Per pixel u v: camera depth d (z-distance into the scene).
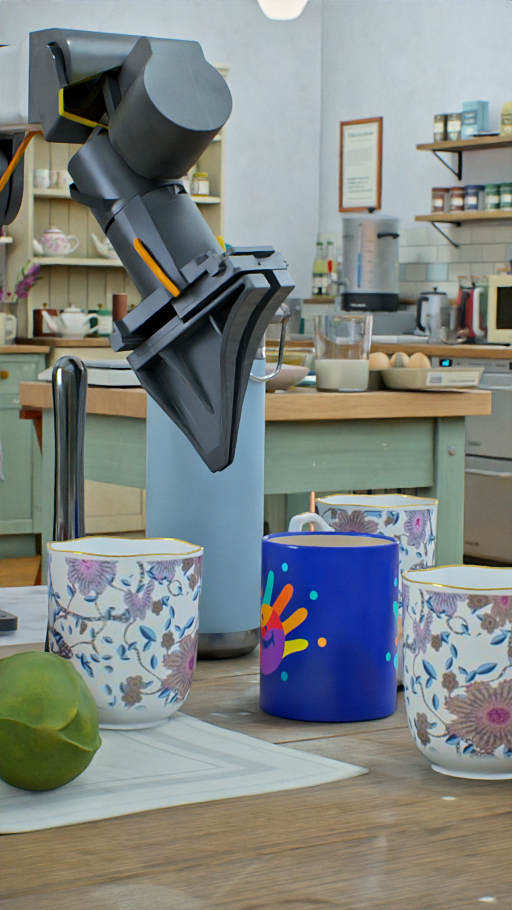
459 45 8.545
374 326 8.536
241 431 1.320
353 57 9.196
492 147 8.313
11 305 8.261
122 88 1.186
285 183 9.352
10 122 1.322
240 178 9.215
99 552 1.161
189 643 1.108
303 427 3.208
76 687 0.947
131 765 1.020
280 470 3.190
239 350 1.201
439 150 8.478
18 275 8.216
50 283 8.702
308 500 3.771
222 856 0.856
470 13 8.476
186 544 1.147
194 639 1.114
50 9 8.628
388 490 3.600
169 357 1.195
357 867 0.842
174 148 1.153
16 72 1.294
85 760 0.941
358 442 3.270
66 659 1.010
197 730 1.104
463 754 0.994
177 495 1.319
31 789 0.942
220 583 1.321
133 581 1.081
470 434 7.504
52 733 0.924
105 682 1.087
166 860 0.849
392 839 0.887
